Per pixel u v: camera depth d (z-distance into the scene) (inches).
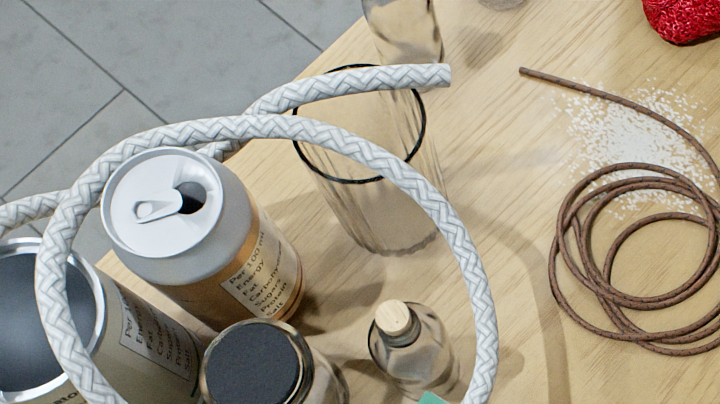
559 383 18.20
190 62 60.21
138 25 60.91
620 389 18.18
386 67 15.00
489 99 19.86
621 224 19.11
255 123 14.90
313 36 60.81
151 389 15.99
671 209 19.21
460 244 15.37
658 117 19.59
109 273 18.72
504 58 20.13
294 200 19.19
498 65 20.08
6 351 15.80
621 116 19.78
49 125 58.90
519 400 18.10
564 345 18.41
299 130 14.70
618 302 18.38
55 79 59.78
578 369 18.28
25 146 58.49
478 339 15.44
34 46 60.42
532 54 20.16
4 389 15.32
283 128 14.77
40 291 13.41
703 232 19.08
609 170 19.28
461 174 19.38
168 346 16.32
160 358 15.99
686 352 18.23
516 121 19.72
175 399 16.97
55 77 59.82
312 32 60.89
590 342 18.43
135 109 59.26
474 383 14.96
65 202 14.12
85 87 59.65
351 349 18.34
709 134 19.68
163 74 59.95
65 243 13.92
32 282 15.60
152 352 15.67
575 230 18.91
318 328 18.45
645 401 18.12
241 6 61.36
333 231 19.01
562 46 20.22
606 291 18.55
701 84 20.00
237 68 60.12
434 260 18.86
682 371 18.29
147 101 59.42
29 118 59.02
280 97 14.97
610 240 19.02
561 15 20.43
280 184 19.28
